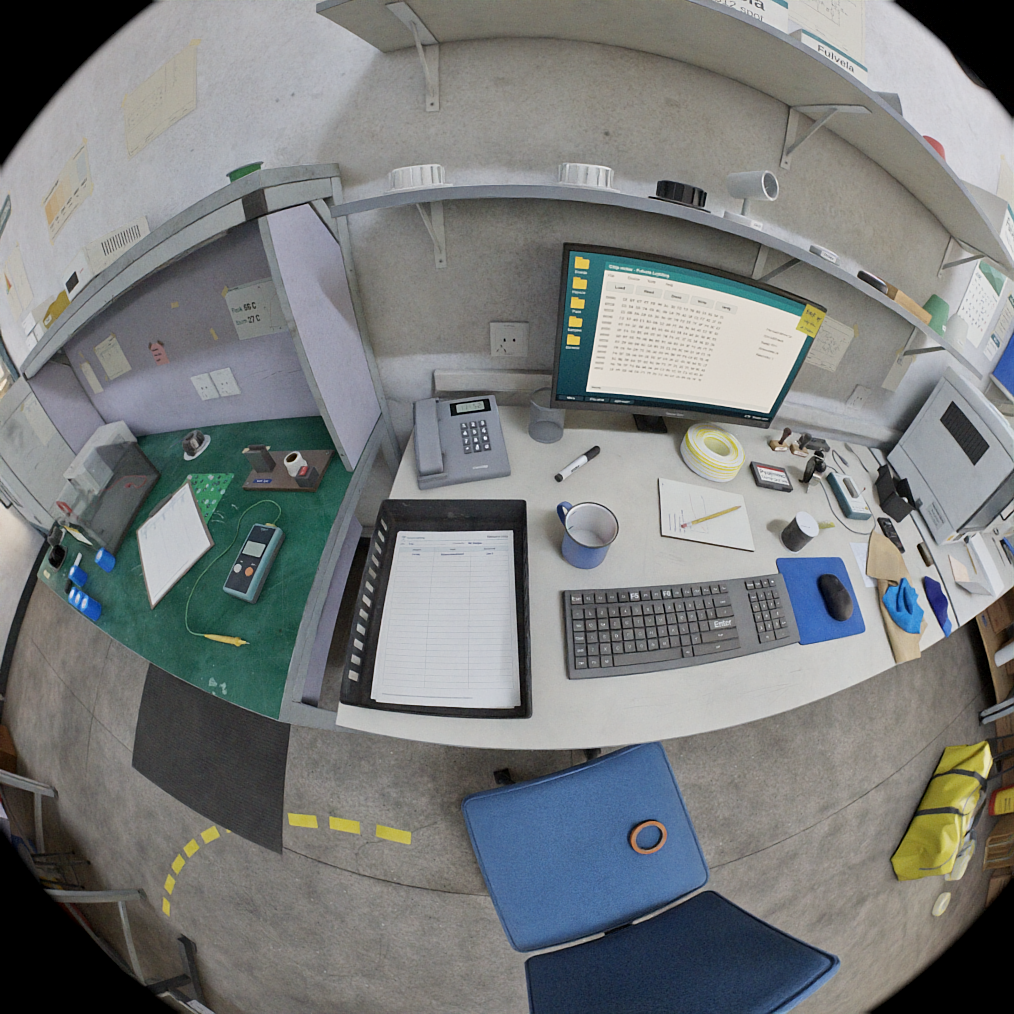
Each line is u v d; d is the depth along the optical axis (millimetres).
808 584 539
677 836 459
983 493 389
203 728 809
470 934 493
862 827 517
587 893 385
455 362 774
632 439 790
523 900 379
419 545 586
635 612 501
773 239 311
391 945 417
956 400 470
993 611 761
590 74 277
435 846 717
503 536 604
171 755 676
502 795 547
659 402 660
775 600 504
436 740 394
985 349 400
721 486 705
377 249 549
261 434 775
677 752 927
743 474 732
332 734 928
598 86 296
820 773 760
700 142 352
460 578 550
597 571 572
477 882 639
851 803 620
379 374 792
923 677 879
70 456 585
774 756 857
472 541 595
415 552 577
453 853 706
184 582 487
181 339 570
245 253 454
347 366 617
